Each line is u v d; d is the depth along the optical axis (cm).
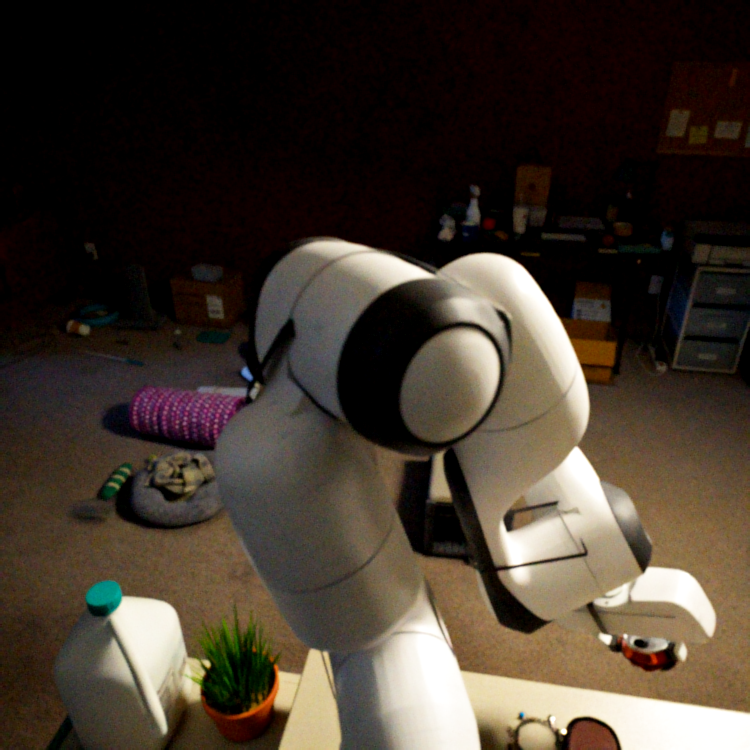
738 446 298.5
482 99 346.1
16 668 195.8
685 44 319.2
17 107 389.4
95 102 380.3
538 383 46.1
